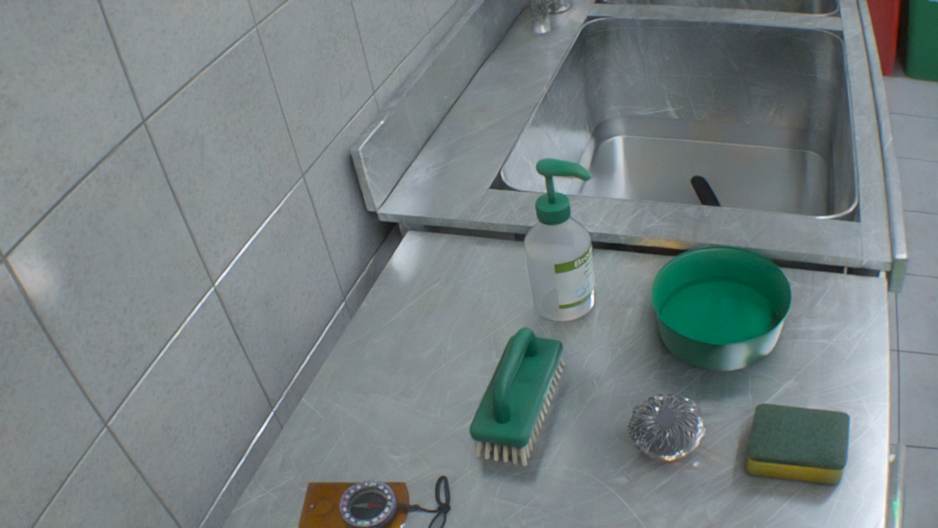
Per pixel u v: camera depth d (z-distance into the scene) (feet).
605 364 2.768
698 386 2.611
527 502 2.385
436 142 3.982
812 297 2.817
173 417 2.571
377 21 3.588
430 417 2.720
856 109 3.625
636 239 3.180
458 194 3.600
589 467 2.445
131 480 2.384
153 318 2.453
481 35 4.515
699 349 2.590
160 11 2.317
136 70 2.261
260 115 2.876
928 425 5.332
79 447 2.166
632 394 2.641
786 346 2.664
